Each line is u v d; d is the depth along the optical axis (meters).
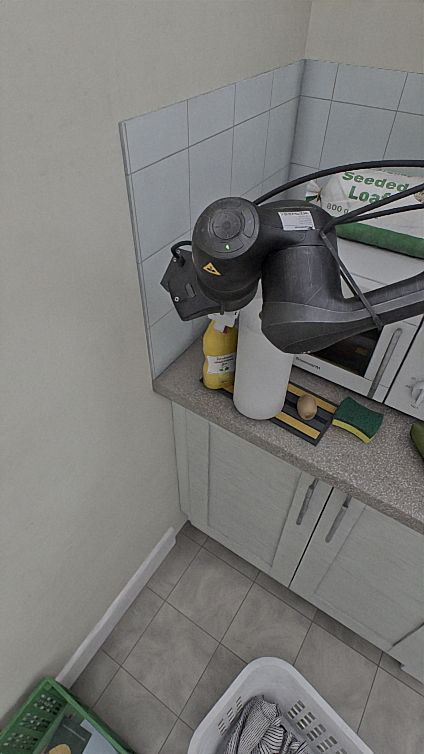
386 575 0.983
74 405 0.756
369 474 0.788
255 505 1.142
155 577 1.505
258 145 0.916
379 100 0.906
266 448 0.858
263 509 1.130
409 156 0.938
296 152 1.071
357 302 0.454
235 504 1.208
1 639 0.870
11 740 1.036
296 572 1.235
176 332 0.948
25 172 0.497
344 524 0.938
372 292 0.452
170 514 1.456
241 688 1.097
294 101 0.973
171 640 1.369
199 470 1.187
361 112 0.938
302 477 0.919
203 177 0.792
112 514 1.070
